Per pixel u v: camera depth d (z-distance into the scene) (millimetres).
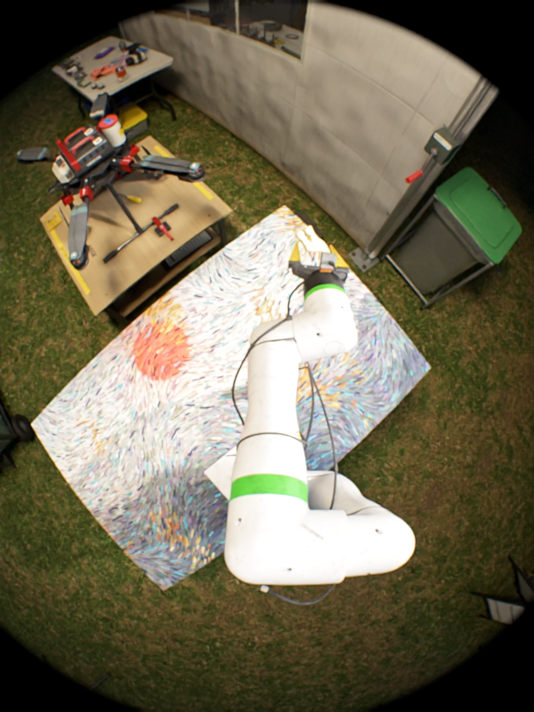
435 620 1646
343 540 408
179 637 1651
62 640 1593
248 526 428
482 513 1753
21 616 1604
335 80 997
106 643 1616
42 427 1065
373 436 1840
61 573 1687
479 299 1953
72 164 902
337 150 1412
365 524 438
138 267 1438
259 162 2066
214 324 1114
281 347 669
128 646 1607
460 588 1682
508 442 1825
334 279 737
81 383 1087
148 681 1562
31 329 1912
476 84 511
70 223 959
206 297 1126
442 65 560
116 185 1502
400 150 1083
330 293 699
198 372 1094
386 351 1106
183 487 1047
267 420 555
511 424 1842
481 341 1899
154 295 1938
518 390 1869
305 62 1006
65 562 1712
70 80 1398
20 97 2314
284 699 1548
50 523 1749
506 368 1892
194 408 1080
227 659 1625
